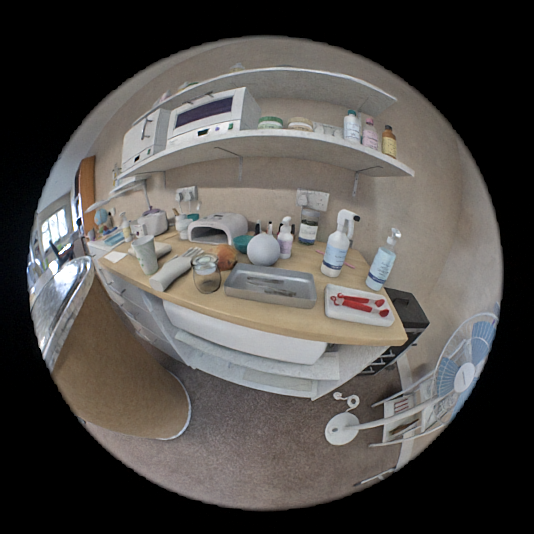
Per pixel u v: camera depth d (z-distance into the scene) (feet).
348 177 1.721
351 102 0.805
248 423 1.811
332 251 1.305
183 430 1.356
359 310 1.033
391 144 0.699
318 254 1.878
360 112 0.954
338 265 1.346
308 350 1.110
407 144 0.935
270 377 2.408
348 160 1.209
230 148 1.355
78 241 3.853
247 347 1.280
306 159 1.710
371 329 0.874
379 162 0.859
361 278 1.461
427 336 1.872
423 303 2.338
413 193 1.403
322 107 1.133
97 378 0.370
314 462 0.928
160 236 2.185
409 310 1.633
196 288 1.153
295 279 1.339
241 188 2.211
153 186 2.427
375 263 1.210
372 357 1.105
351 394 2.225
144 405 0.799
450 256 1.459
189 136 1.068
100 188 2.650
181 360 2.354
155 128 0.915
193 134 1.053
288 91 0.944
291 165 1.851
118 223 3.320
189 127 0.995
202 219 1.813
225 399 2.210
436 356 1.292
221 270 1.376
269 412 2.049
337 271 1.389
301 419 1.891
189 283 1.198
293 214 2.269
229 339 1.276
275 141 1.075
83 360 0.303
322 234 2.324
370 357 1.140
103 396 0.329
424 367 1.531
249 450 1.274
